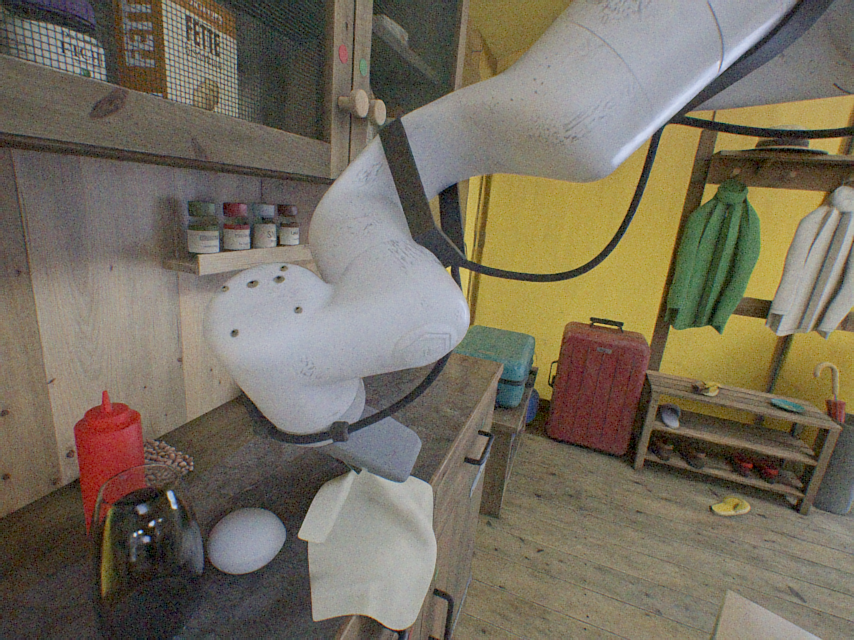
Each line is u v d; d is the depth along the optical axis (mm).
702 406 2443
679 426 2165
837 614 1494
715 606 1480
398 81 744
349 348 237
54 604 403
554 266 2572
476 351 1821
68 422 548
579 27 208
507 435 1701
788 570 1668
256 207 742
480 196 2617
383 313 232
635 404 2226
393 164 270
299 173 521
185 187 647
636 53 200
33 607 399
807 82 274
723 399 2074
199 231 628
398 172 268
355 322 231
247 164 441
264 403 262
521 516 1827
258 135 448
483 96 233
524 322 2710
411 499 513
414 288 236
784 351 2247
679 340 2413
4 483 495
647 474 2213
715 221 2053
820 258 1966
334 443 351
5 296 465
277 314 230
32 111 269
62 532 485
